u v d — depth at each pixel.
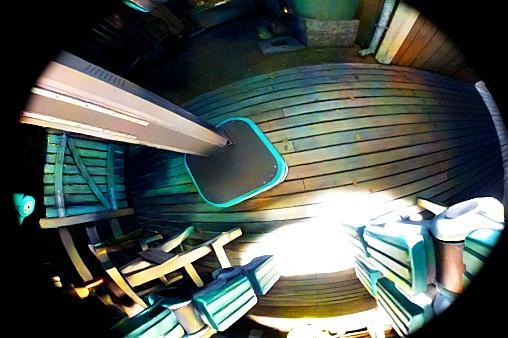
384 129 0.611
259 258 0.059
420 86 0.474
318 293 0.612
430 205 0.369
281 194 0.760
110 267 0.163
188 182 0.932
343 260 0.616
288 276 0.696
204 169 0.592
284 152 0.766
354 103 0.665
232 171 0.554
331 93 0.706
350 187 0.660
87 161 0.709
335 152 0.692
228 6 0.690
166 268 0.331
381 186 0.607
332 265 0.631
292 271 0.694
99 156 0.863
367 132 0.644
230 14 0.918
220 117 0.898
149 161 1.097
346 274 0.590
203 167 0.594
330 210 0.679
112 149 1.021
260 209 0.787
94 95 0.083
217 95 0.928
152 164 1.078
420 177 0.521
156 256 0.370
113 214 0.881
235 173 0.550
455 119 0.358
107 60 0.559
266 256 0.061
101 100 0.101
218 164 0.574
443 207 0.263
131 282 0.182
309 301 0.612
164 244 0.535
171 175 0.989
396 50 0.342
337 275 0.607
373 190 0.620
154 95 0.219
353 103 0.667
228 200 0.552
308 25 0.451
